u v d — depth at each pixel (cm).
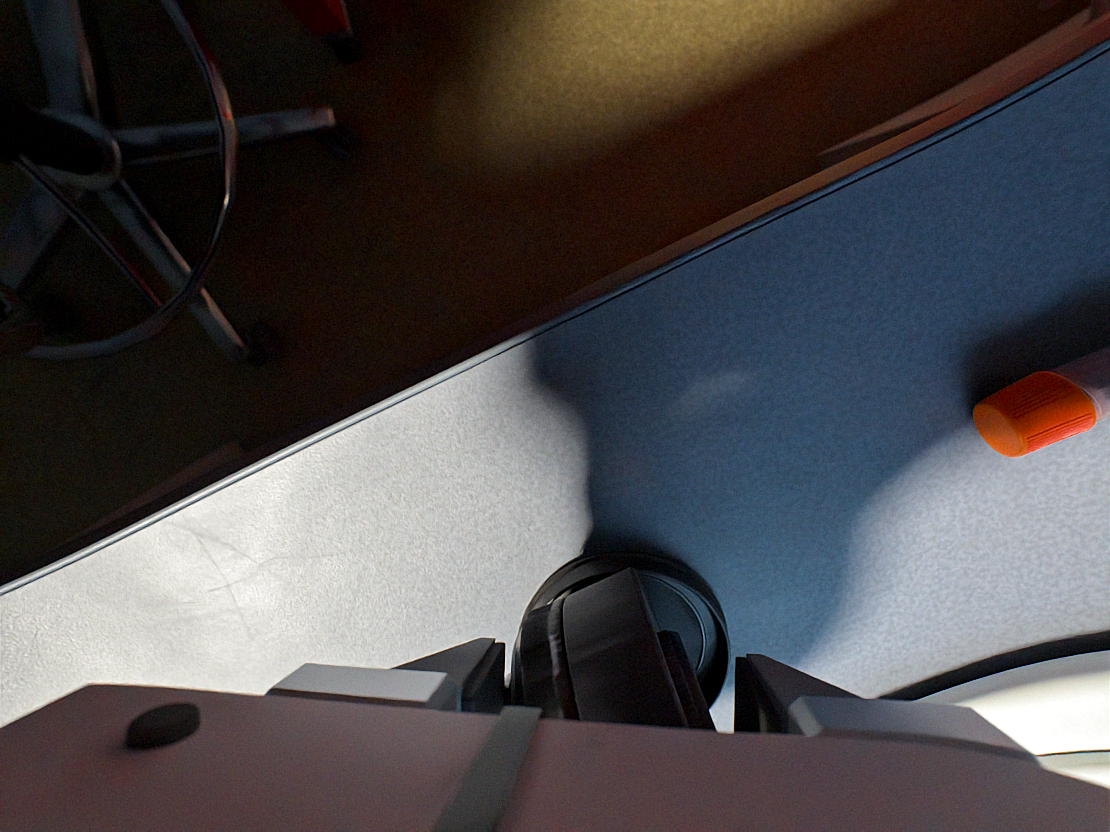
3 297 40.8
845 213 12.2
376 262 84.5
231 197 59.4
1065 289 12.7
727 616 14.7
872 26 77.2
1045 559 14.4
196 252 83.7
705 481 13.7
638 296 12.6
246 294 85.4
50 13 65.7
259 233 83.2
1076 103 11.8
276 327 86.8
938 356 13.0
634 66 78.2
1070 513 14.1
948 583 14.6
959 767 5.6
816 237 12.3
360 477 13.6
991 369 13.1
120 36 76.8
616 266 85.0
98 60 67.6
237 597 14.4
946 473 13.8
